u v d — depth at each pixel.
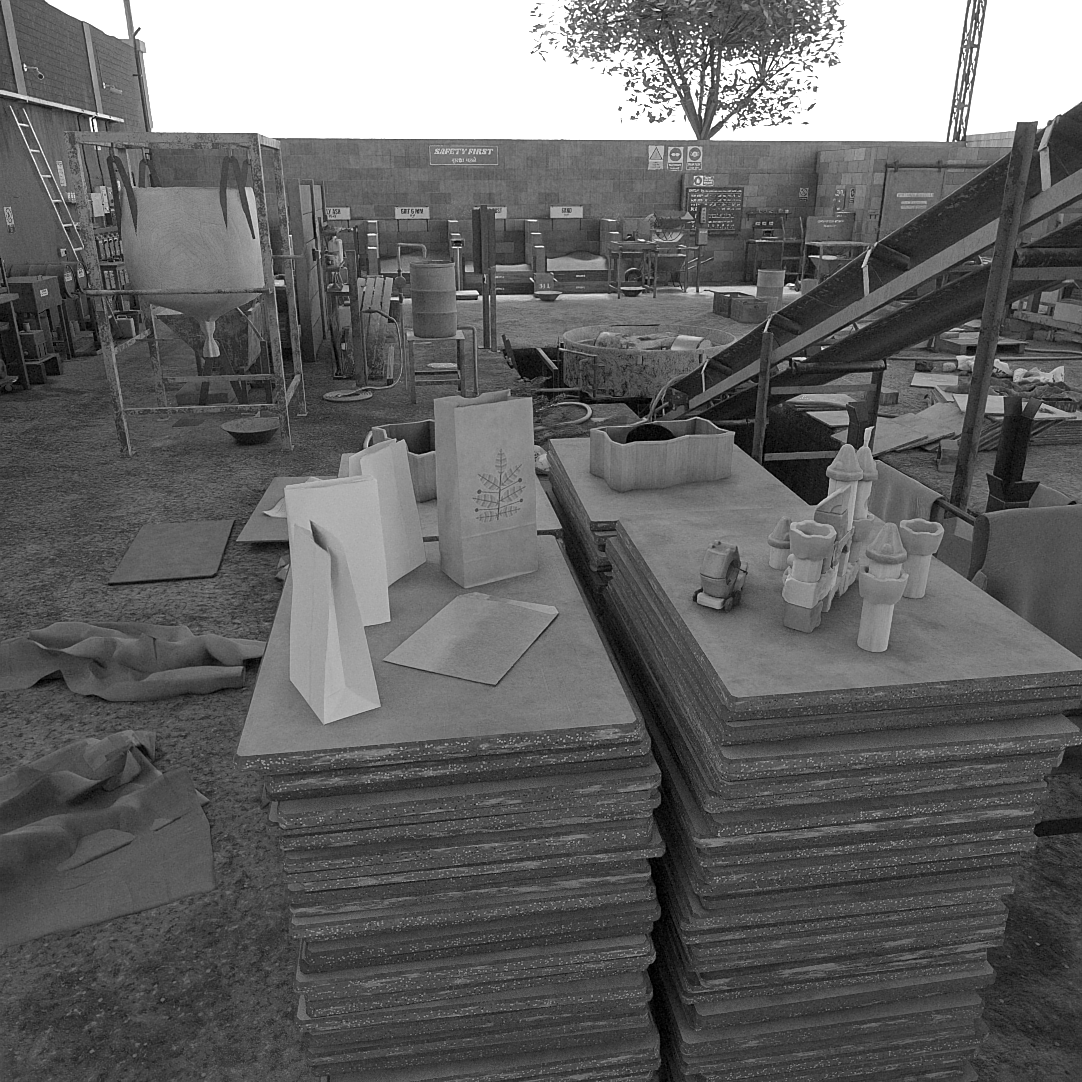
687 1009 1.246
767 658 1.076
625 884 1.136
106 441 6.756
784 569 1.321
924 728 1.077
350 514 1.196
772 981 1.229
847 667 1.055
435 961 1.123
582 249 17.211
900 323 4.566
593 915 1.141
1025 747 1.064
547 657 1.157
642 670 1.348
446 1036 1.159
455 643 1.183
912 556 1.212
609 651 1.212
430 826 1.044
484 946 1.127
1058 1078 1.930
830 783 1.058
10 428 7.123
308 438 6.828
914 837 1.135
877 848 1.132
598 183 16.978
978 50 17.097
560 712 1.036
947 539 2.234
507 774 1.041
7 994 2.134
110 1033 2.036
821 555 1.093
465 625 1.229
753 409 7.255
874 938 1.208
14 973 2.191
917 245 4.360
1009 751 1.086
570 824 1.089
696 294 15.786
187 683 3.362
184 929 2.320
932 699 1.041
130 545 4.759
